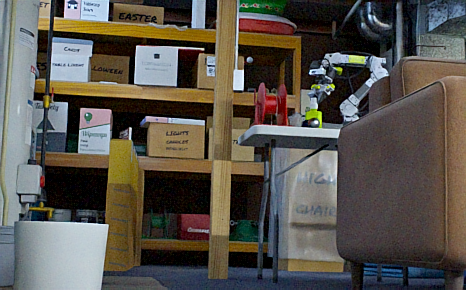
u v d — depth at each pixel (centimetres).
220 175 368.7
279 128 345.2
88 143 530.8
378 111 214.7
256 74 690.4
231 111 373.7
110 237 426.4
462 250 167.7
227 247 364.8
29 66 330.3
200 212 665.2
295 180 517.7
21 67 324.3
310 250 513.3
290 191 516.1
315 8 626.8
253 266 590.8
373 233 209.8
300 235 513.4
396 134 196.2
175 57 544.1
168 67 542.3
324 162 523.0
